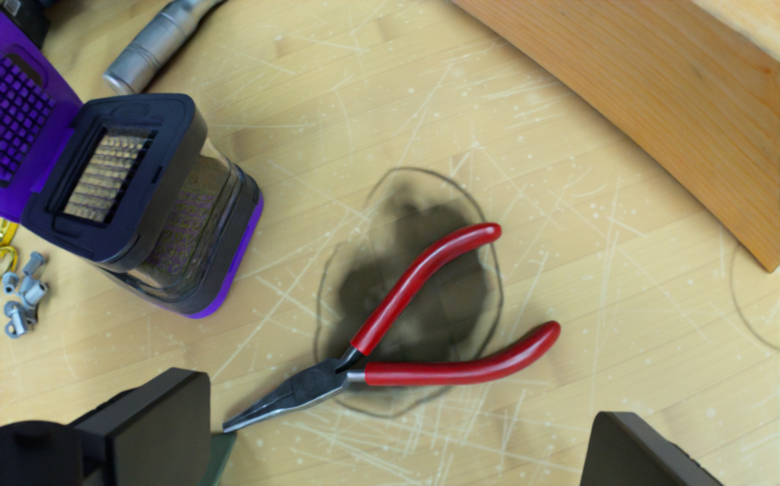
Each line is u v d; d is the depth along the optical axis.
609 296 0.182
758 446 0.145
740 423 0.150
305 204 0.231
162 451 0.075
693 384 0.160
